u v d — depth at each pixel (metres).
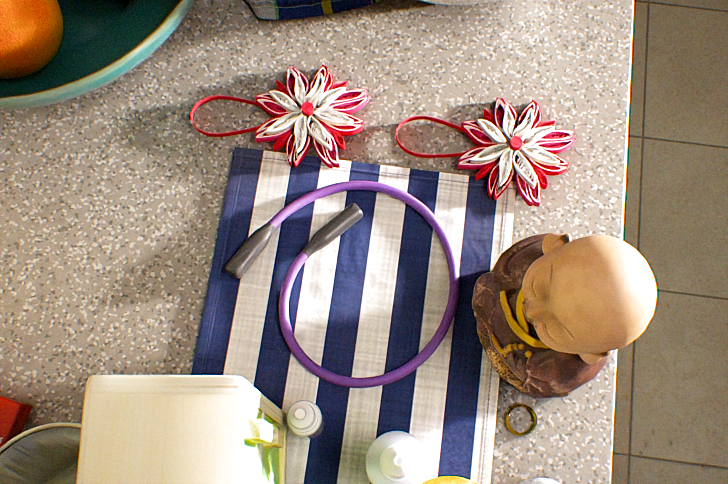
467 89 0.616
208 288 0.569
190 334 0.564
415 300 0.567
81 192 0.593
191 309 0.569
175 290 0.572
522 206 0.590
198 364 0.555
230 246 0.578
